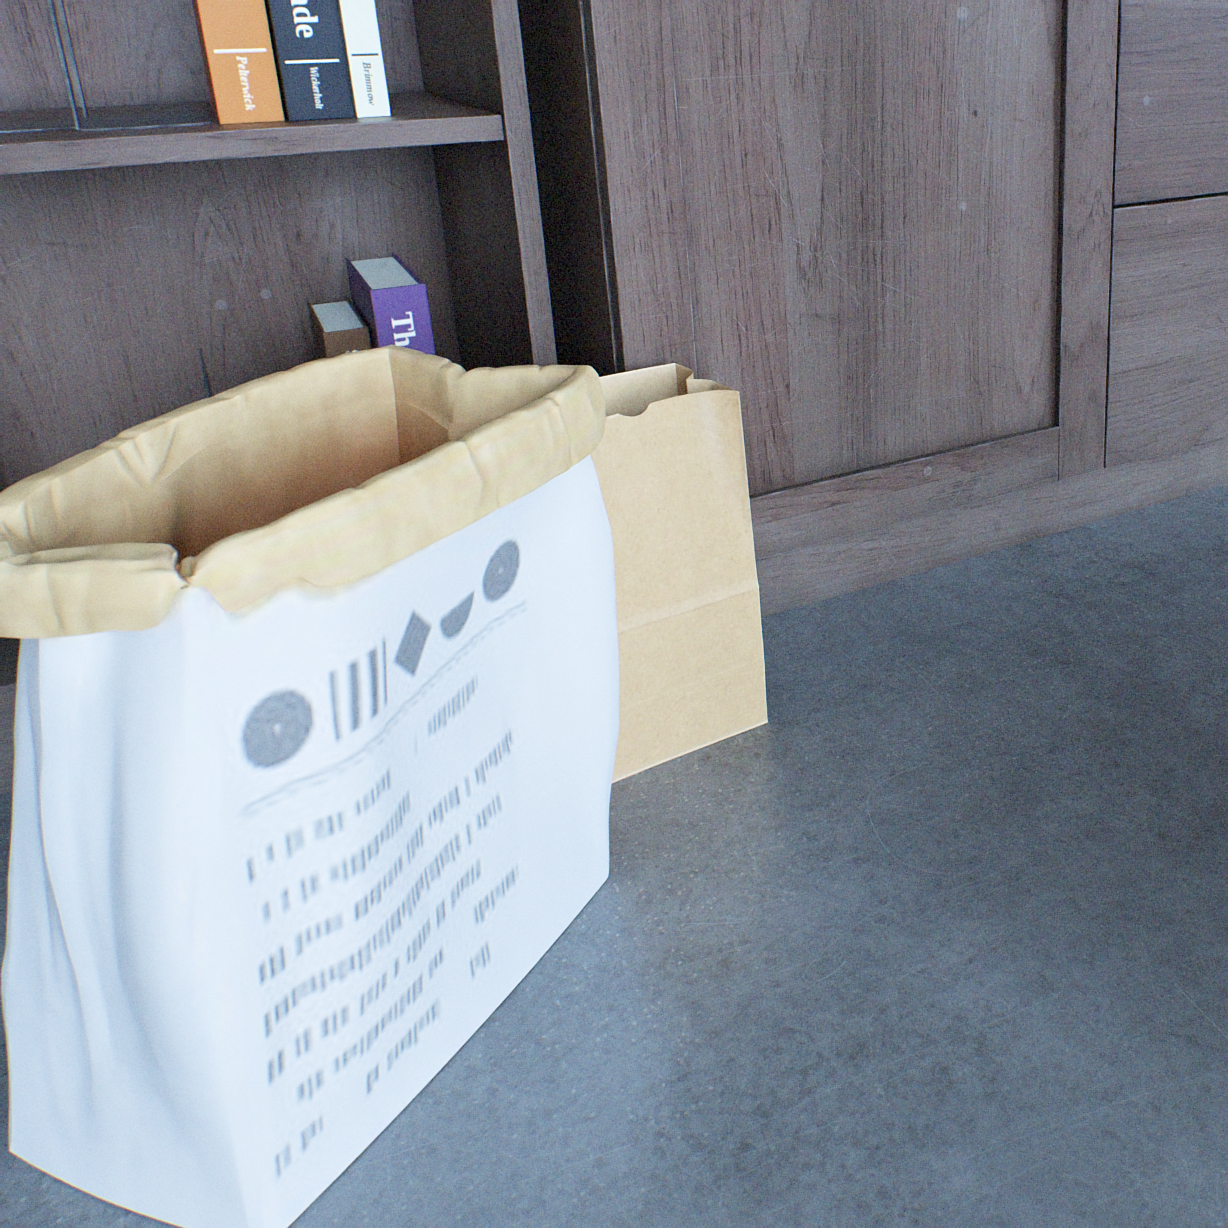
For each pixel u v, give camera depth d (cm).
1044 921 69.7
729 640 85.4
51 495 53.6
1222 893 71.7
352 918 53.4
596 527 69.6
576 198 91.3
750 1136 56.7
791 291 95.0
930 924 69.5
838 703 91.4
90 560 45.7
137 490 58.8
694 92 86.8
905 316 101.2
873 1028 62.6
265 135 79.1
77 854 49.8
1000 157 102.1
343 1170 55.3
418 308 90.7
